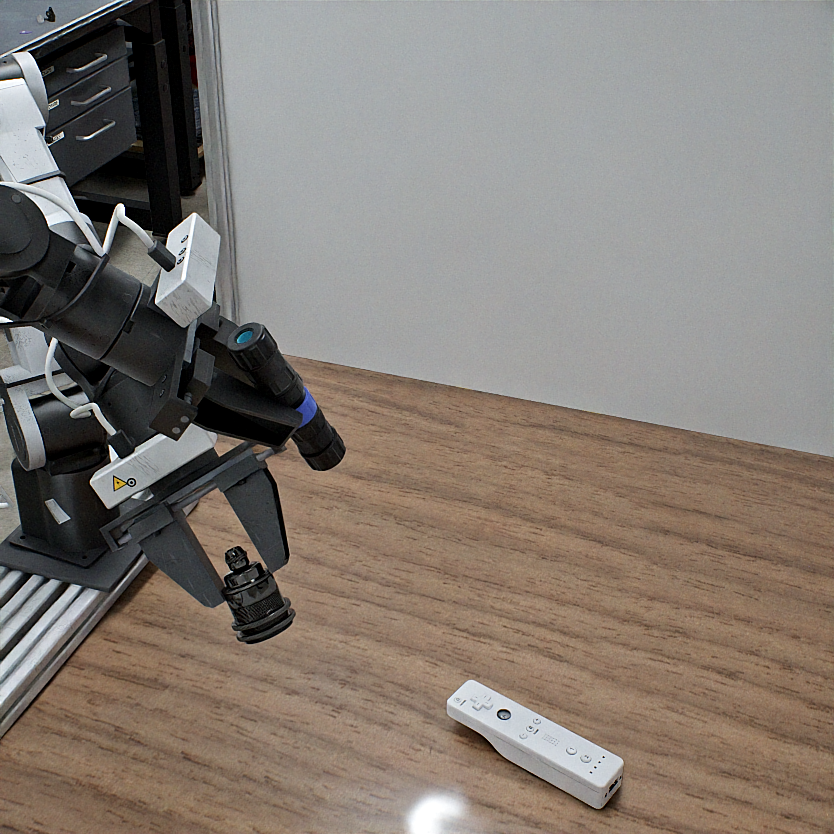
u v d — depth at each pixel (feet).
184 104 13.058
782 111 4.062
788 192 4.185
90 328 2.629
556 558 4.127
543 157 4.405
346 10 4.374
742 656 3.756
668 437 4.720
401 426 4.769
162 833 3.212
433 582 4.023
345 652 3.757
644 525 4.276
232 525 4.260
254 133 4.735
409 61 4.391
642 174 4.319
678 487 4.458
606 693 3.626
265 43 4.537
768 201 4.222
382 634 3.822
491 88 4.342
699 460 4.597
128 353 2.670
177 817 3.253
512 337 4.809
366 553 4.141
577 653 3.761
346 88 4.520
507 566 4.092
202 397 2.660
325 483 4.463
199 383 2.640
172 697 3.601
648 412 4.778
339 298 4.980
